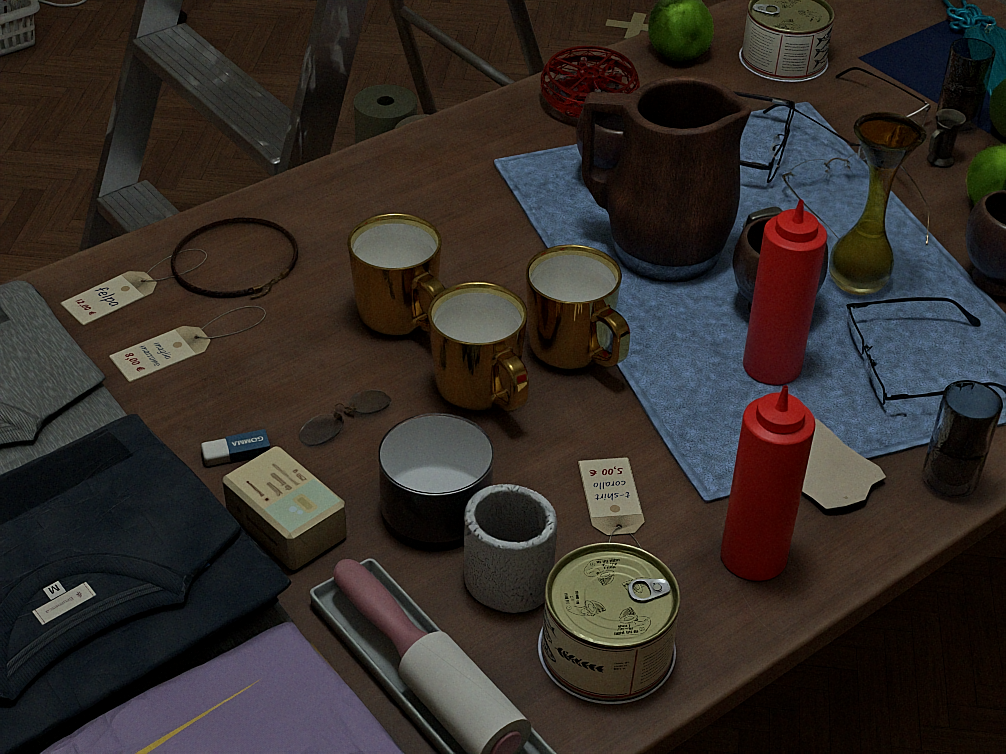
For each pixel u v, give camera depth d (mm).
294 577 1287
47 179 2999
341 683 1168
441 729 1175
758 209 1678
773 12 1875
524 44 2017
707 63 1908
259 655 1187
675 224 1520
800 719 2103
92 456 1320
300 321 1529
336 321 1531
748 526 1255
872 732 2090
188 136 3117
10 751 1116
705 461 1392
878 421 1435
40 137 3105
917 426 1431
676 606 1187
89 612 1195
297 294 1560
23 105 3192
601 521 1339
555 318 1430
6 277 2772
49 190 2971
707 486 1369
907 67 1912
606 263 1467
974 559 2323
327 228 1643
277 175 1713
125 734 1130
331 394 1452
